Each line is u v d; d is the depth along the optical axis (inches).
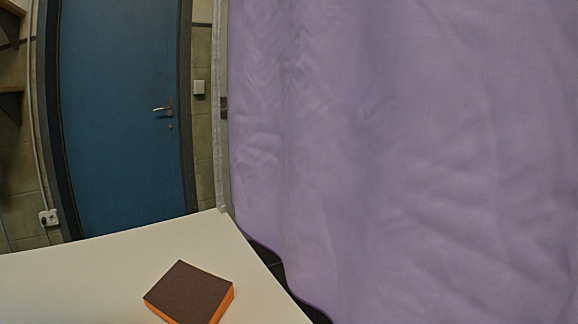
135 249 14.65
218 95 19.73
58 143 31.84
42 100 24.97
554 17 1.97
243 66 15.74
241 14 15.15
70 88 33.80
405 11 5.39
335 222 10.17
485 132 4.25
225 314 11.14
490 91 3.99
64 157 34.61
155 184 53.46
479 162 4.47
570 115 2.05
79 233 38.54
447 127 5.05
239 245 17.27
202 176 54.19
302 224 11.48
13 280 6.12
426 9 4.85
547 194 2.78
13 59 17.57
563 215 2.28
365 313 7.91
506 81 3.57
